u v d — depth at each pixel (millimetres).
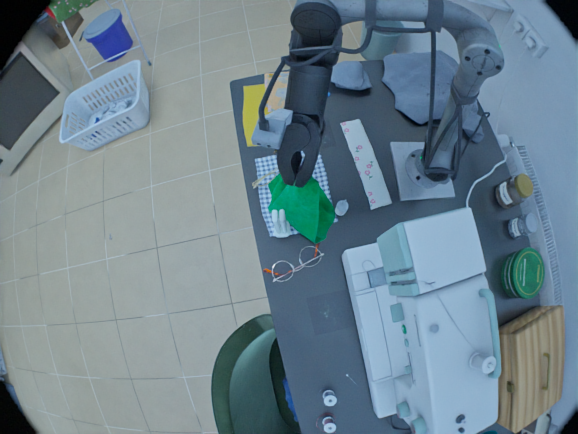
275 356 871
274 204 672
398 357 578
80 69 1714
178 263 1419
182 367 1315
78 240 1438
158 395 1277
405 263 417
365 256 621
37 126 1435
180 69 1658
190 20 1766
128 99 1616
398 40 1457
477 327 395
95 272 1403
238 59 1664
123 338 1335
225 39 1707
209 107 1591
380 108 788
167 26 1762
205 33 1726
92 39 1374
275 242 714
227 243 1439
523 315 654
